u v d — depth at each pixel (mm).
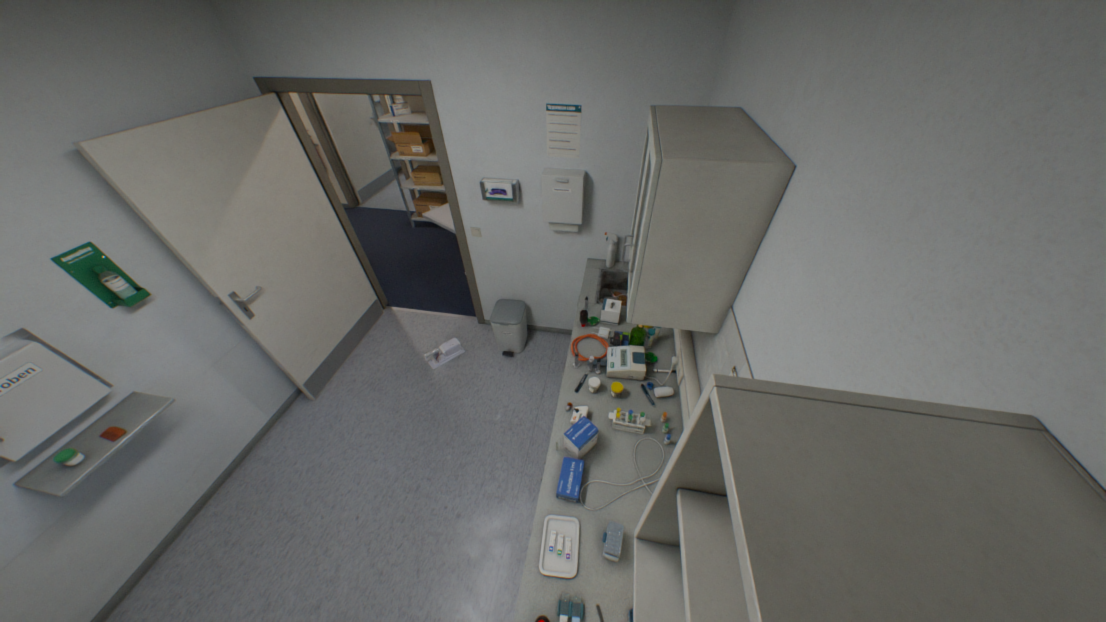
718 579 461
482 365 2990
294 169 2366
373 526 2077
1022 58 381
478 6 1727
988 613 227
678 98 1839
